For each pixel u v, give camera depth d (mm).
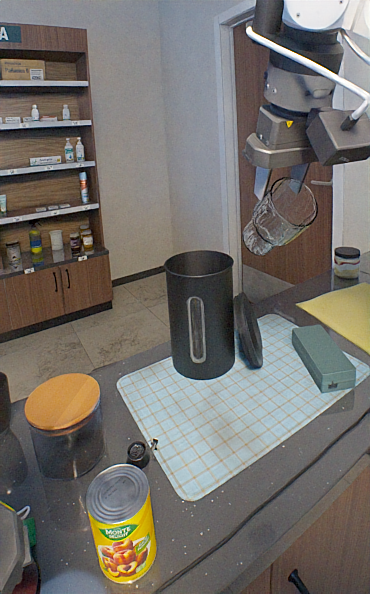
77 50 2462
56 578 353
